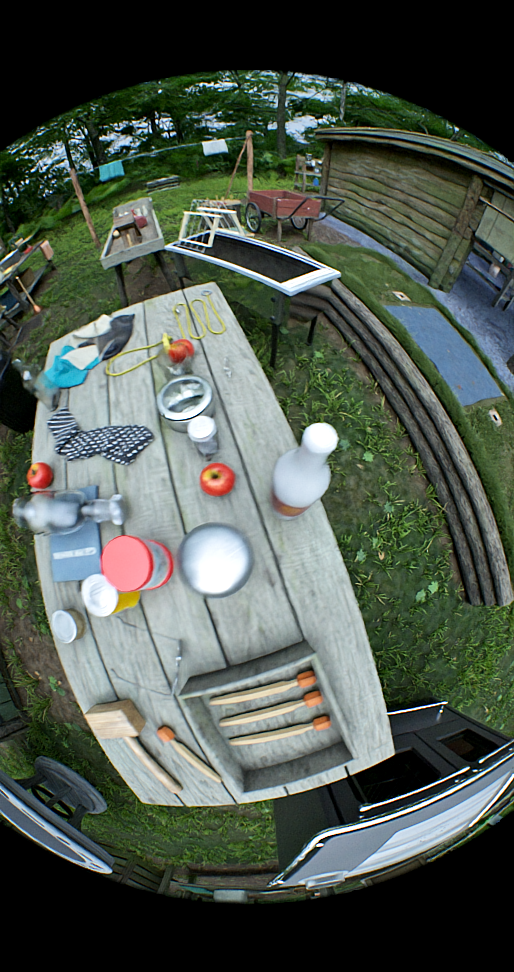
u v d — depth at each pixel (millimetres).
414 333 1207
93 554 482
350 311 1427
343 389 1484
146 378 630
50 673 976
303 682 384
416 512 1250
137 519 518
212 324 689
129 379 632
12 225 3235
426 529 1220
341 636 442
